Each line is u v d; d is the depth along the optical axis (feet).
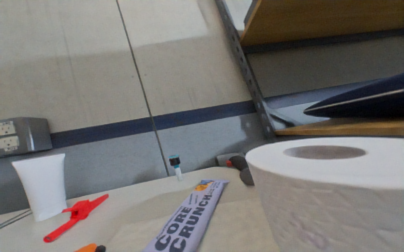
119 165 1.025
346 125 0.650
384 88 0.509
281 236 0.248
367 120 0.684
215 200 0.499
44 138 0.956
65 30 1.130
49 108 1.032
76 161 0.999
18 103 1.015
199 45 1.236
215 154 1.110
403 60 1.458
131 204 0.656
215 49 1.247
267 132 1.111
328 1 0.879
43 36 1.105
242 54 1.106
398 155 0.192
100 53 1.133
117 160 1.028
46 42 1.100
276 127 1.199
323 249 0.175
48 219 0.665
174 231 0.359
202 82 1.188
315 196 0.170
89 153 1.016
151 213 0.538
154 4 1.249
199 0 1.305
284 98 1.247
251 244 0.314
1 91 1.015
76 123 1.036
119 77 1.120
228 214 0.438
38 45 1.091
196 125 1.128
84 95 1.072
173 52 1.201
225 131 1.146
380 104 0.531
